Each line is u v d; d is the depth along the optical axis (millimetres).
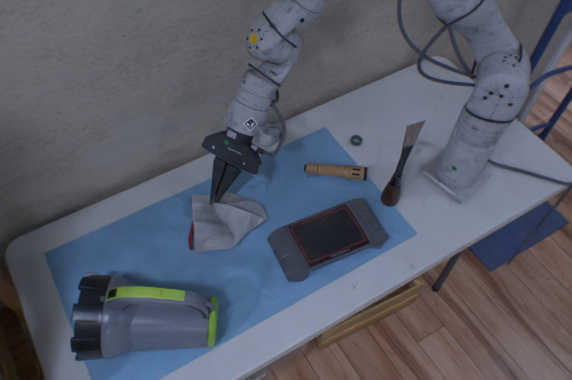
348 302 1038
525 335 1760
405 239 1120
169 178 1210
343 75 1351
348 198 1180
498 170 1229
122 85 1003
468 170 1129
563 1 1229
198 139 1235
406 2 1268
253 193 1186
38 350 979
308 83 1299
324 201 1175
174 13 946
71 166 1087
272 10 887
